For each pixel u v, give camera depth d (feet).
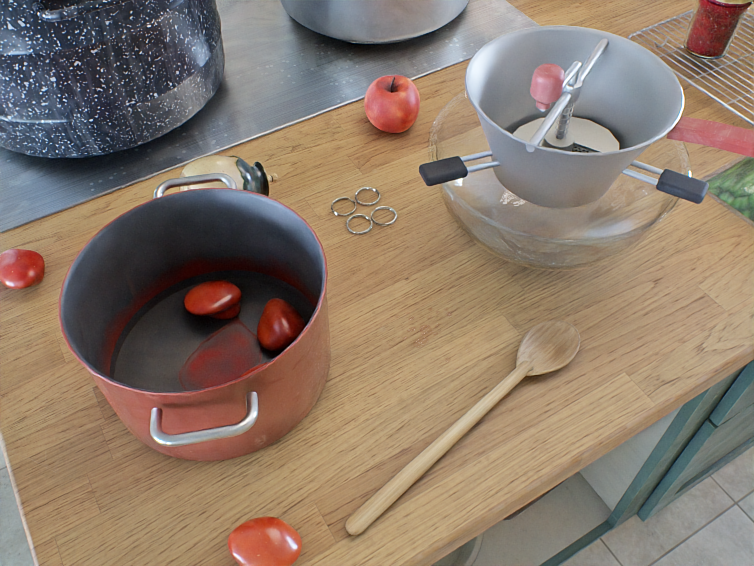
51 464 2.057
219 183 2.481
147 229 2.190
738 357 2.267
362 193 2.762
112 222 2.085
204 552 1.891
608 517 4.512
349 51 3.361
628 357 2.267
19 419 2.151
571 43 2.407
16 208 2.713
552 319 2.366
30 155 2.909
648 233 2.609
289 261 2.301
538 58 2.432
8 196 2.756
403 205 2.717
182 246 2.311
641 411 2.144
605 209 2.691
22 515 1.964
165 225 2.220
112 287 2.181
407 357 2.277
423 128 3.011
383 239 2.606
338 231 2.634
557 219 2.660
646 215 2.668
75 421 2.145
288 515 1.953
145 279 2.303
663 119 2.168
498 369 2.244
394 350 2.295
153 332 2.331
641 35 3.443
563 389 2.195
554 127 2.475
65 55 2.451
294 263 2.287
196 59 2.829
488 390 2.196
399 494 1.958
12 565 4.801
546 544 4.457
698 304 2.399
